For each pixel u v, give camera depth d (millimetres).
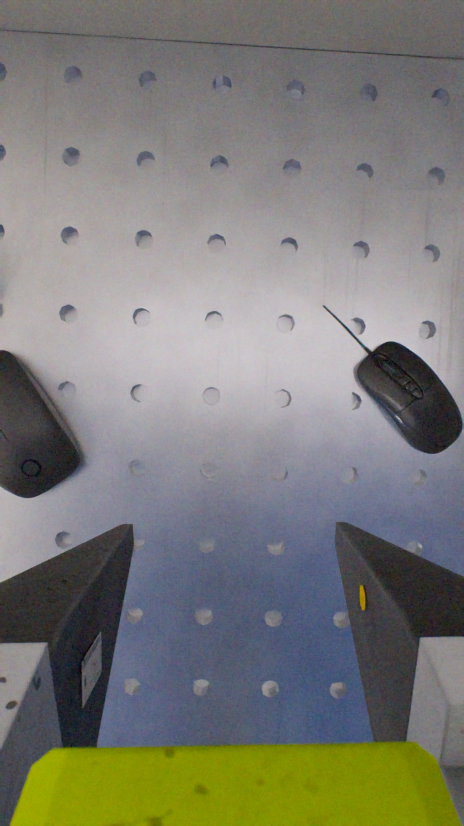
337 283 393
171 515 399
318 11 343
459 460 404
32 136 379
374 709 101
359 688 412
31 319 387
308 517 402
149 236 398
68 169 381
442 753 69
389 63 385
